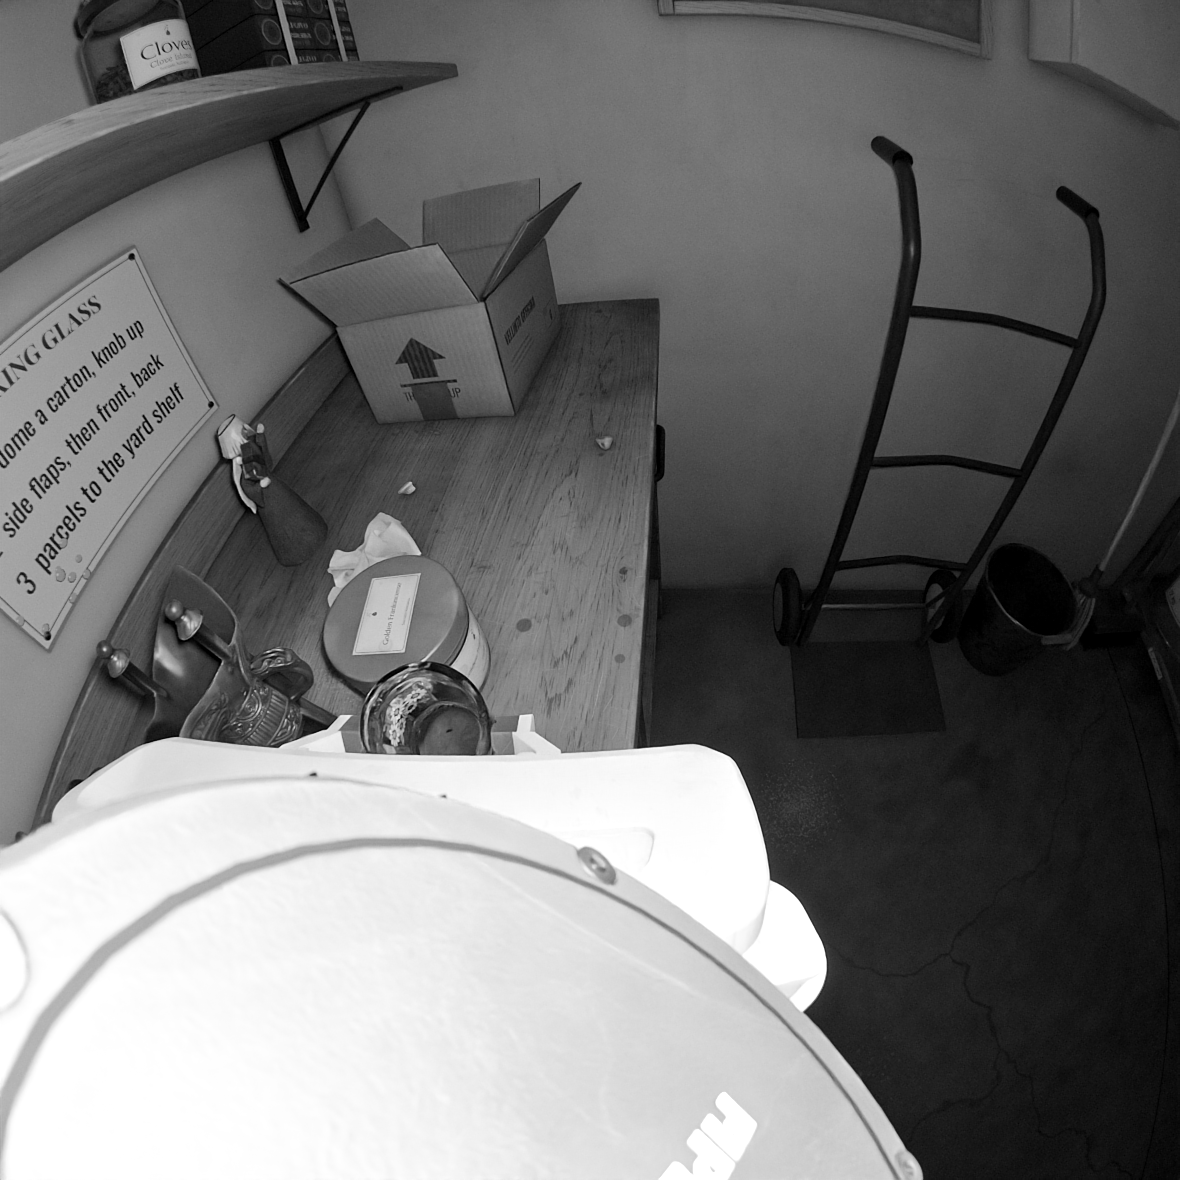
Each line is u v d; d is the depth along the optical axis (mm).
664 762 135
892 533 1177
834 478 1069
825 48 412
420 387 559
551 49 469
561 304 786
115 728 342
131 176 222
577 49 468
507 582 425
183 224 375
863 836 960
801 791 1055
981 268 626
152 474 411
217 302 466
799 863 952
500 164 626
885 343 793
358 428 621
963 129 447
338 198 650
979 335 727
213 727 199
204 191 387
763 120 529
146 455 399
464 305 469
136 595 385
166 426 422
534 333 608
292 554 465
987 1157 352
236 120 251
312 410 668
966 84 385
